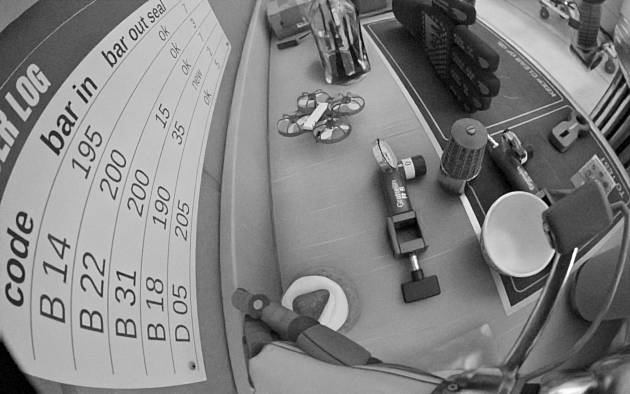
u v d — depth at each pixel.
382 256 0.248
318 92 0.393
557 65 1.532
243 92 0.330
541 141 0.277
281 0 0.592
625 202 0.177
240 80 0.348
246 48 0.416
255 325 0.106
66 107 0.073
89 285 0.061
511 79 0.357
